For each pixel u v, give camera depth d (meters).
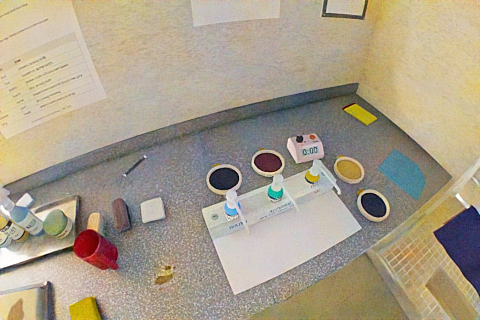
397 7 0.642
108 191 0.651
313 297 1.163
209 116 0.806
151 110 0.707
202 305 0.433
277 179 0.513
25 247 0.491
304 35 0.716
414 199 0.593
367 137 0.802
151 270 0.486
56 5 0.356
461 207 0.636
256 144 0.781
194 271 0.488
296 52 0.761
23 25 0.341
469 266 0.369
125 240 0.539
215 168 0.693
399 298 1.050
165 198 0.633
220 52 0.657
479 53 0.423
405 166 0.690
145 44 0.544
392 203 0.591
